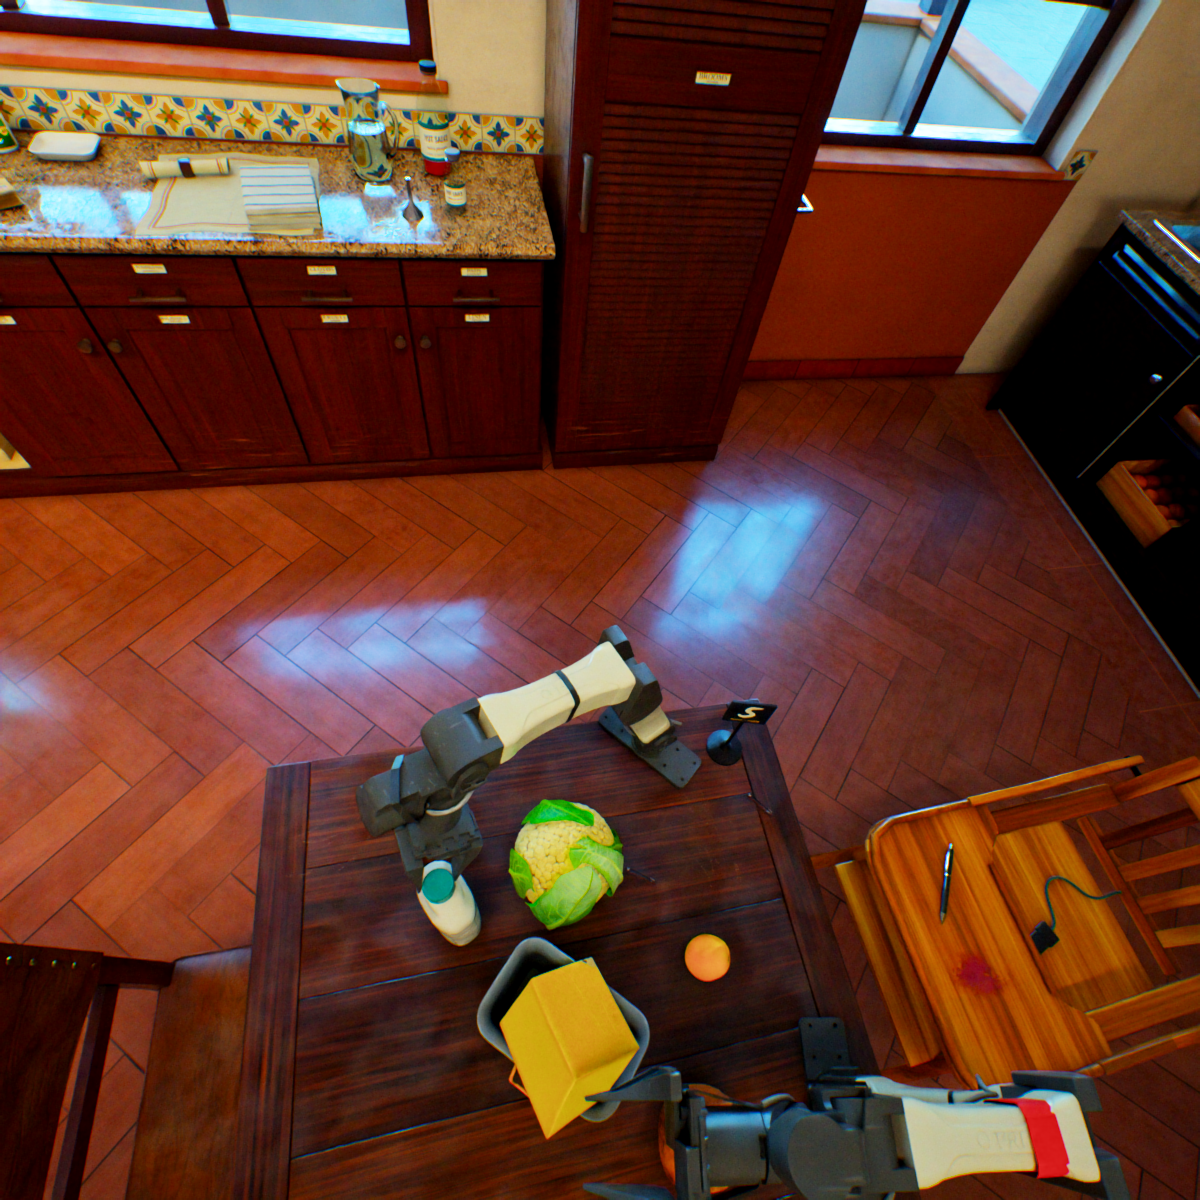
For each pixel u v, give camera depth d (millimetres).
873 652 2313
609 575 2344
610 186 1740
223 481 2313
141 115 1810
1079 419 2682
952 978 1060
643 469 2648
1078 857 1416
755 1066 977
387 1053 928
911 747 2132
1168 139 2466
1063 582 2614
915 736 2156
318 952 982
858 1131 545
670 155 1707
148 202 1681
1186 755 2252
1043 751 2188
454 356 2068
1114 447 2569
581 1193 875
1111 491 2636
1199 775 1155
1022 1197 1538
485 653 2115
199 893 1652
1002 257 2761
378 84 1844
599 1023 799
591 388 2285
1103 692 2350
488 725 720
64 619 1993
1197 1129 1658
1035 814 1249
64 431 2019
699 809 1174
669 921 1069
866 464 2837
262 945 978
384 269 1797
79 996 967
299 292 1803
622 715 849
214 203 1715
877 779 2057
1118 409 2517
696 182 1772
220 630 2039
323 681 1994
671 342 2189
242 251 1662
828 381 3117
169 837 1711
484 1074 930
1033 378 2884
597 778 1180
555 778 1170
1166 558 2396
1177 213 2435
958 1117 614
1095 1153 636
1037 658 2393
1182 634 2430
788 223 1915
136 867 1665
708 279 2028
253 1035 920
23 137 1765
